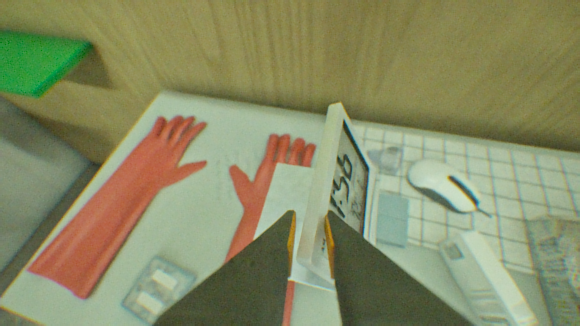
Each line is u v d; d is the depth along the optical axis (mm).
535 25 322
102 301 379
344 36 403
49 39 604
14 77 533
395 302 64
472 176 427
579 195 395
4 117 1039
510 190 409
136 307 359
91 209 448
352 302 65
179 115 563
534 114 423
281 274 81
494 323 297
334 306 348
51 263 407
